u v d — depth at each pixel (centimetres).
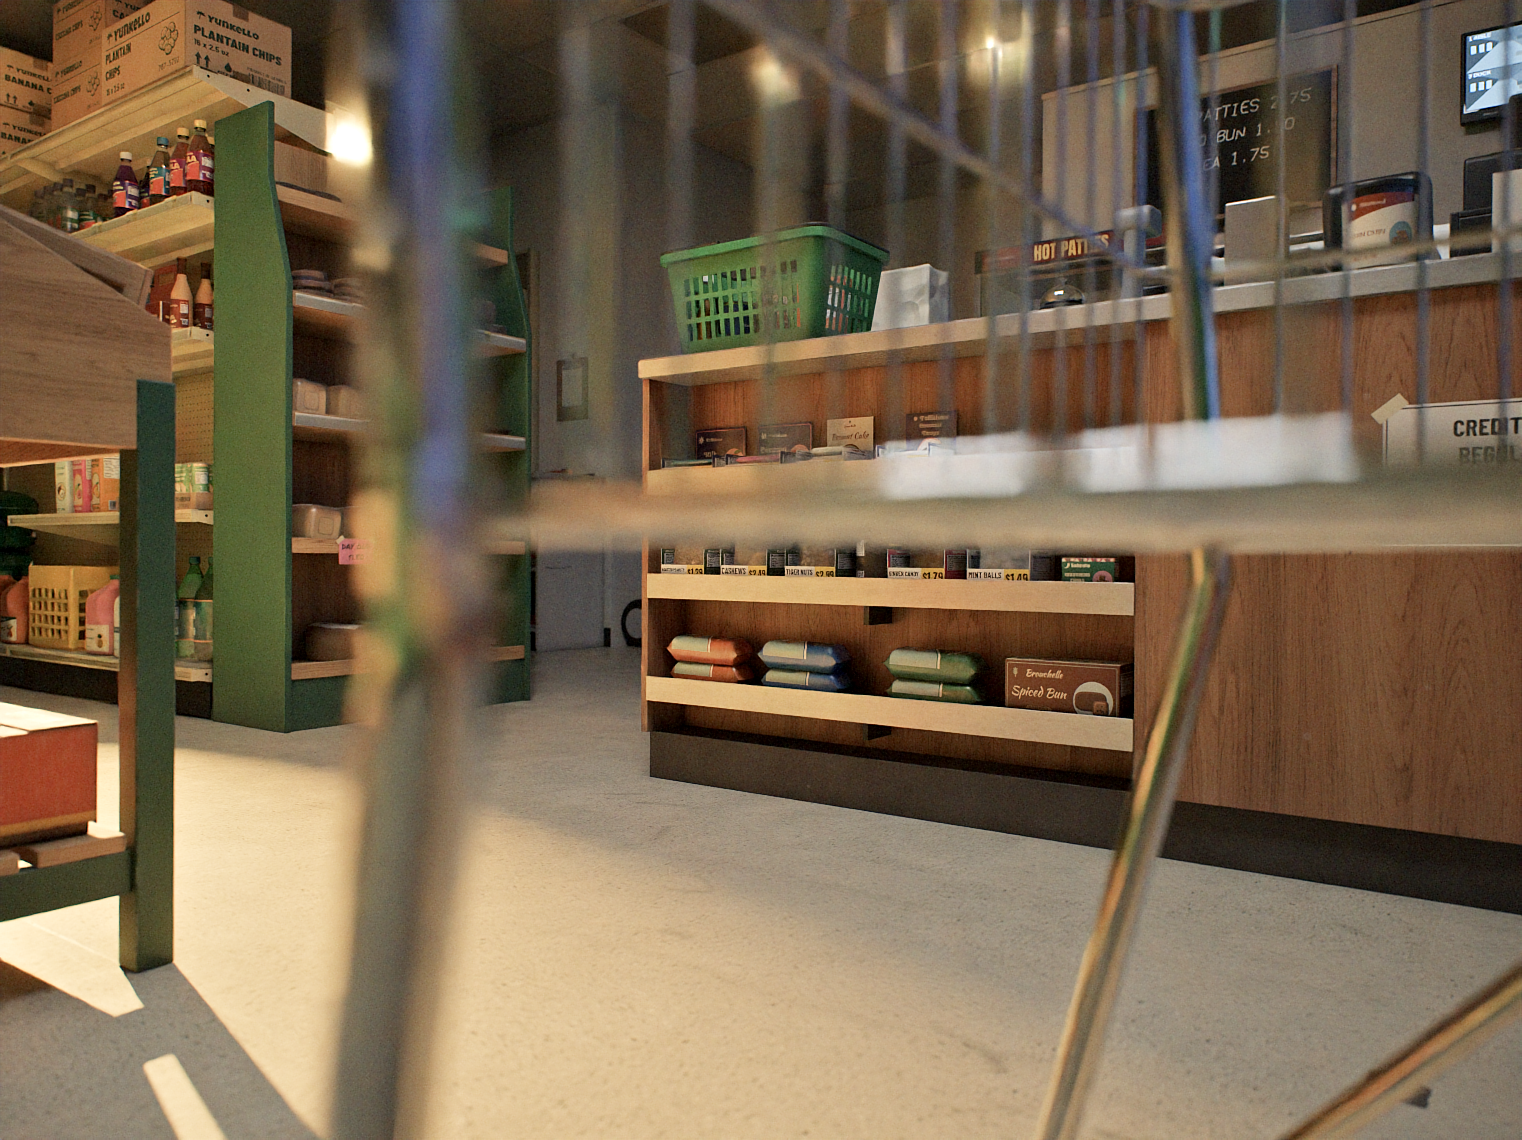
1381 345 162.1
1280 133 12.4
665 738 243.0
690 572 237.8
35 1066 106.0
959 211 721.6
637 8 484.6
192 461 408.2
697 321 240.9
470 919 149.4
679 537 28.3
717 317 237.7
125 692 130.8
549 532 24.6
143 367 129.6
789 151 15.6
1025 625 207.2
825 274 224.4
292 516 313.8
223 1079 103.7
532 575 607.8
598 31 17.2
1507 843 154.9
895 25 37.5
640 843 189.2
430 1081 19.9
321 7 487.1
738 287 233.6
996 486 13.7
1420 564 159.3
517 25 502.5
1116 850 60.6
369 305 18.1
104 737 292.8
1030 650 206.6
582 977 129.2
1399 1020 118.7
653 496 16.4
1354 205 165.7
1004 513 13.8
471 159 18.9
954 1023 117.2
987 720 197.2
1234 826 175.6
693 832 196.9
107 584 381.2
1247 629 172.7
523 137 624.6
